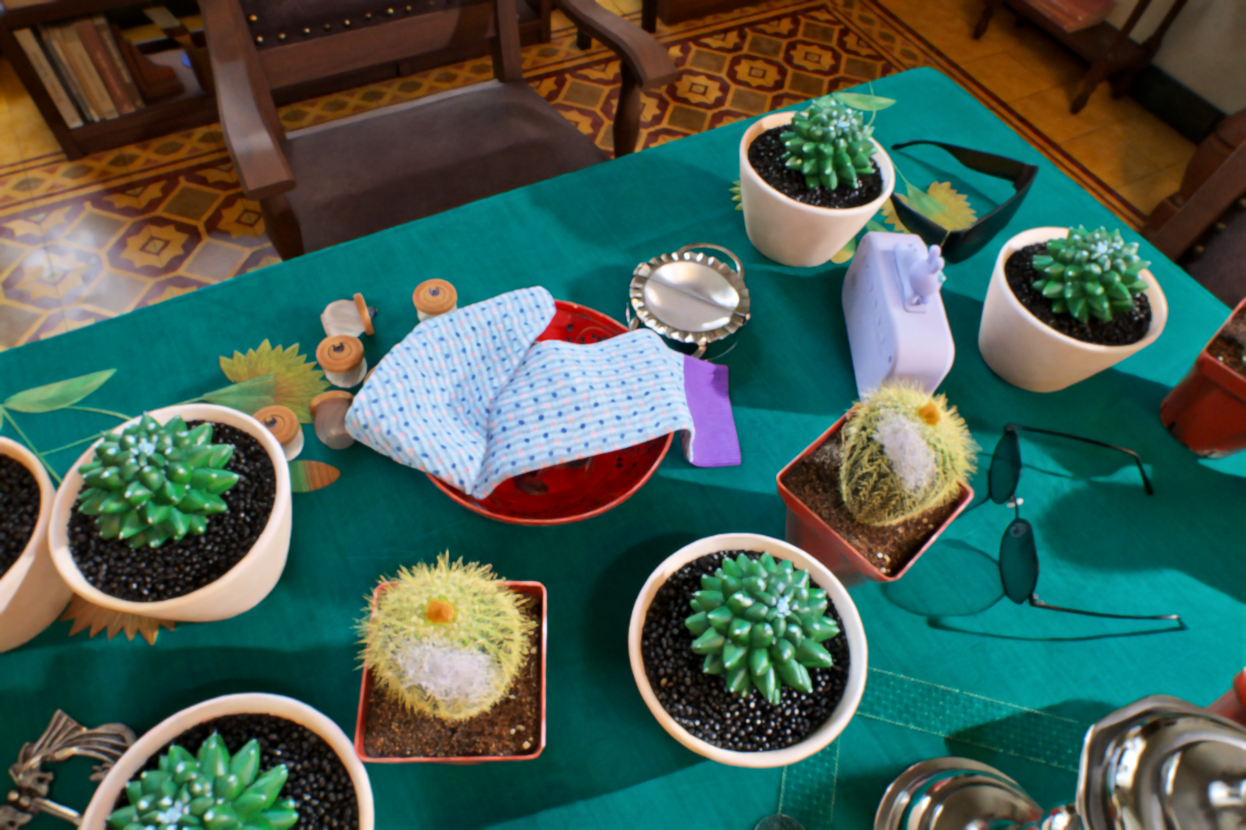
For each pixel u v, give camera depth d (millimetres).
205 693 451
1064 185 776
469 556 511
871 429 409
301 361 583
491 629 336
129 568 412
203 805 313
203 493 409
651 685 403
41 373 557
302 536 509
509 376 504
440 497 532
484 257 655
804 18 2313
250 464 451
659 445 506
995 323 598
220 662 461
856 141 597
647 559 521
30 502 427
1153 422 622
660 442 507
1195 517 576
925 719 479
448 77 2009
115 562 413
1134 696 498
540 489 531
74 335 577
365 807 354
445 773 440
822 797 450
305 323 602
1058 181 778
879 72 2192
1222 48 2005
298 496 524
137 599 403
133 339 580
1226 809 258
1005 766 468
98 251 1597
